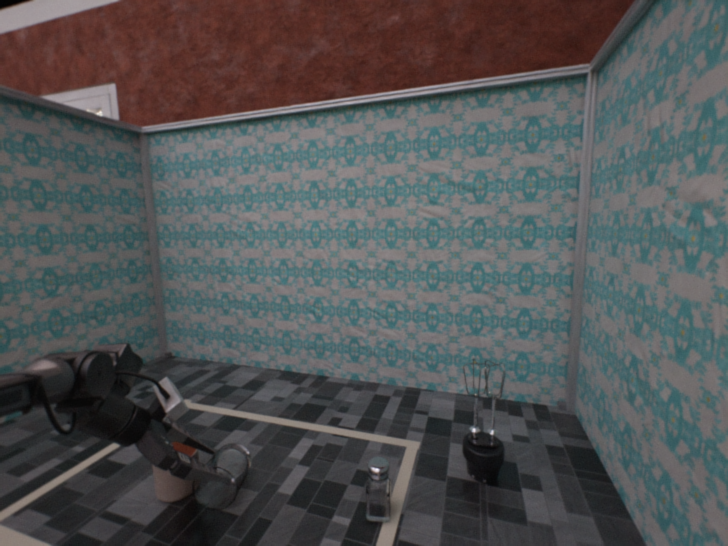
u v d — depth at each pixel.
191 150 1.223
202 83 1.376
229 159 1.179
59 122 1.024
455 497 0.638
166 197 1.287
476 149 0.931
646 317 0.557
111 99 1.526
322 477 0.695
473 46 1.076
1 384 0.321
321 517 0.599
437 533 0.564
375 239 1.053
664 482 0.494
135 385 1.121
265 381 1.136
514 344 0.966
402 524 0.582
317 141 1.070
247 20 1.284
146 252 1.307
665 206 0.510
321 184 1.085
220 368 1.248
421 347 1.053
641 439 0.563
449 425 0.869
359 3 1.159
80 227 1.085
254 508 0.620
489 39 1.061
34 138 0.967
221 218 1.221
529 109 0.880
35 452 0.788
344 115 1.033
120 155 1.202
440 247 0.995
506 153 0.909
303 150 1.089
